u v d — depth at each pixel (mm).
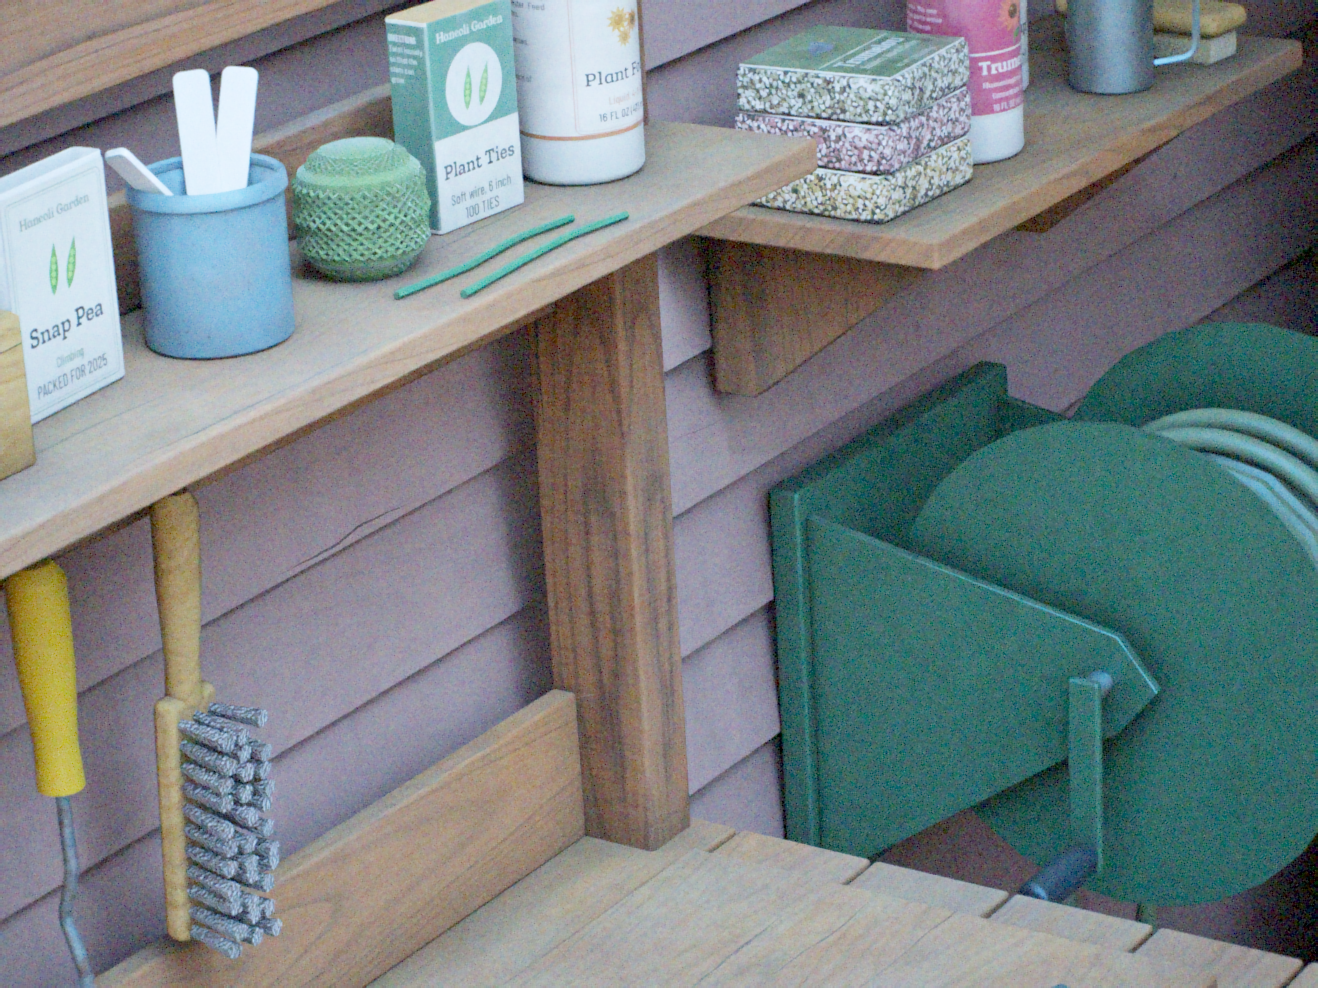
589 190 2133
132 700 2120
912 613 2613
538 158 2141
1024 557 2575
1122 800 2596
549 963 2216
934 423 2770
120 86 2016
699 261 2533
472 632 2368
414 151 2059
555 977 2200
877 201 2374
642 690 2351
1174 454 2481
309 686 2243
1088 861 2545
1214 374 2708
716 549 2607
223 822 2005
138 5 1937
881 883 2332
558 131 2128
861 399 2725
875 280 2454
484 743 2316
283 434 1837
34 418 1816
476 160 2077
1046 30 2818
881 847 2697
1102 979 2159
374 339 1909
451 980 2245
